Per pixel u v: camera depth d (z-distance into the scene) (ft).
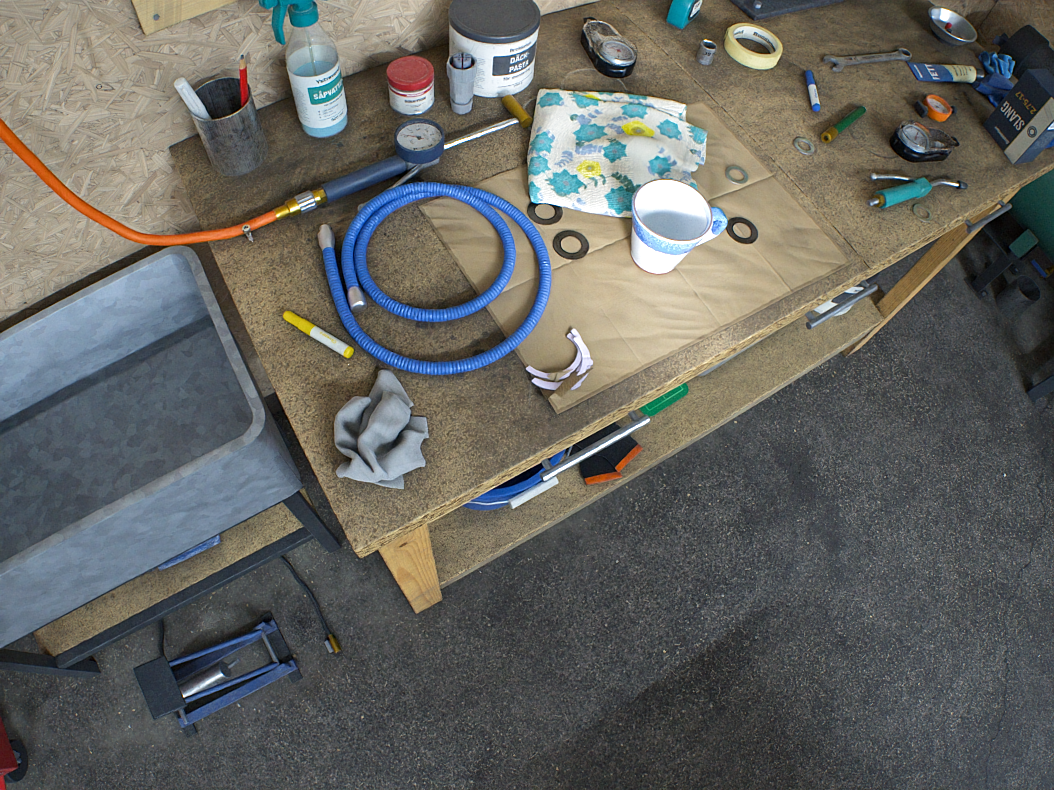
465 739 4.484
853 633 4.936
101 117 2.413
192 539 3.273
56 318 2.911
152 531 2.945
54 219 2.675
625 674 4.733
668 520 5.215
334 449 2.231
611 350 2.446
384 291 2.486
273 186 2.657
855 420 5.686
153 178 2.836
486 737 4.500
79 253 2.923
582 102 2.892
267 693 4.499
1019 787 4.460
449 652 4.717
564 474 4.537
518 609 4.873
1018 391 5.970
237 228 2.493
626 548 5.106
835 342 5.124
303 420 2.264
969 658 4.888
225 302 3.877
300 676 4.548
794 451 5.524
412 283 2.507
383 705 4.536
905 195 2.829
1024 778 4.490
